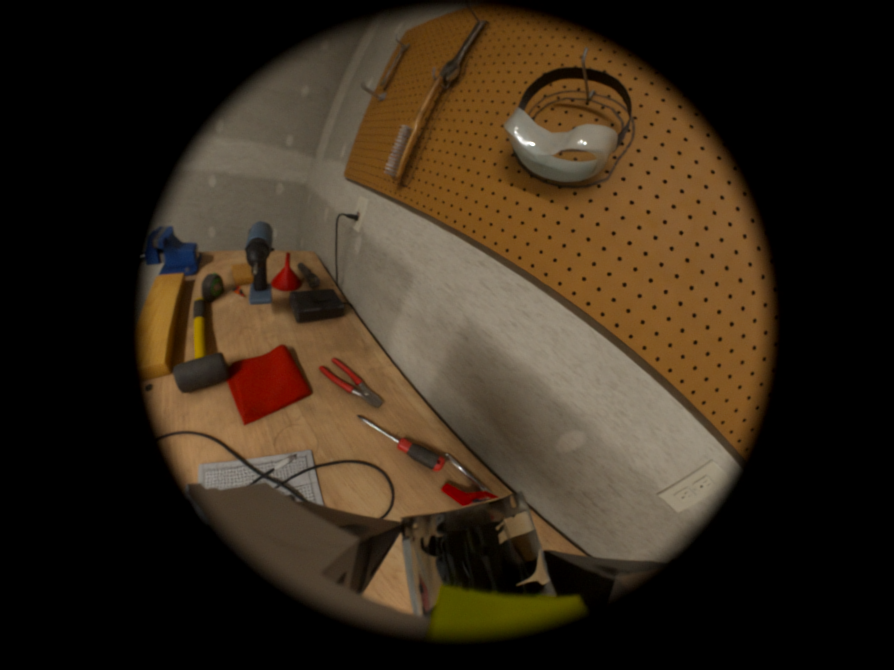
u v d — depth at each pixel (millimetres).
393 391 481
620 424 264
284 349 386
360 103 566
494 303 377
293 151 831
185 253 352
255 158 702
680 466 198
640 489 239
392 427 402
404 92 394
